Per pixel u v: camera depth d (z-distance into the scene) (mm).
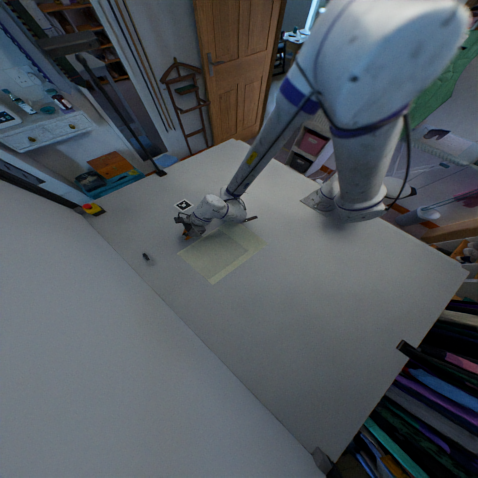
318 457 494
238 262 773
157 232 830
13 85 925
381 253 811
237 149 1112
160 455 241
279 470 373
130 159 1694
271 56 1563
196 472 255
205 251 792
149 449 238
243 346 631
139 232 827
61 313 318
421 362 754
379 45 158
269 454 392
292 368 606
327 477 469
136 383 307
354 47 178
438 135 1144
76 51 451
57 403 211
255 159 476
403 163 1534
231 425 384
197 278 737
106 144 1448
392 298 721
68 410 212
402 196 1281
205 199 575
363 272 768
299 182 998
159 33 1090
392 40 153
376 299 717
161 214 876
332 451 517
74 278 425
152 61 1182
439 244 1646
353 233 856
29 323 265
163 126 1615
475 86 998
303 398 570
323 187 796
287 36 3111
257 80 1689
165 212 882
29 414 187
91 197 1404
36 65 843
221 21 1129
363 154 322
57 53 433
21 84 933
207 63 1278
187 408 339
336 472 469
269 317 676
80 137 1298
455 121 1149
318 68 241
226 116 1809
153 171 1988
